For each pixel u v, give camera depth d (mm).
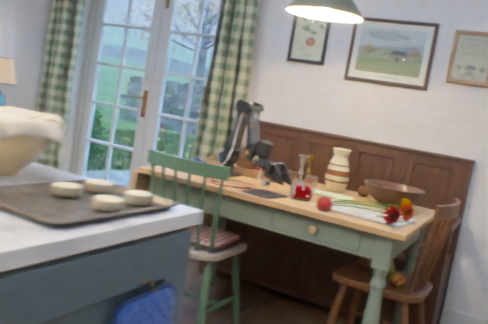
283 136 3792
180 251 1161
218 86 3880
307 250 3287
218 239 2652
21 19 4499
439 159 3329
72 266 882
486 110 3246
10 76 4176
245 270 3487
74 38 4553
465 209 3311
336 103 3661
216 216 2478
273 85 3867
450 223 2432
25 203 1020
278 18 3838
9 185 1086
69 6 4530
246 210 2522
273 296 3422
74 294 899
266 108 3895
